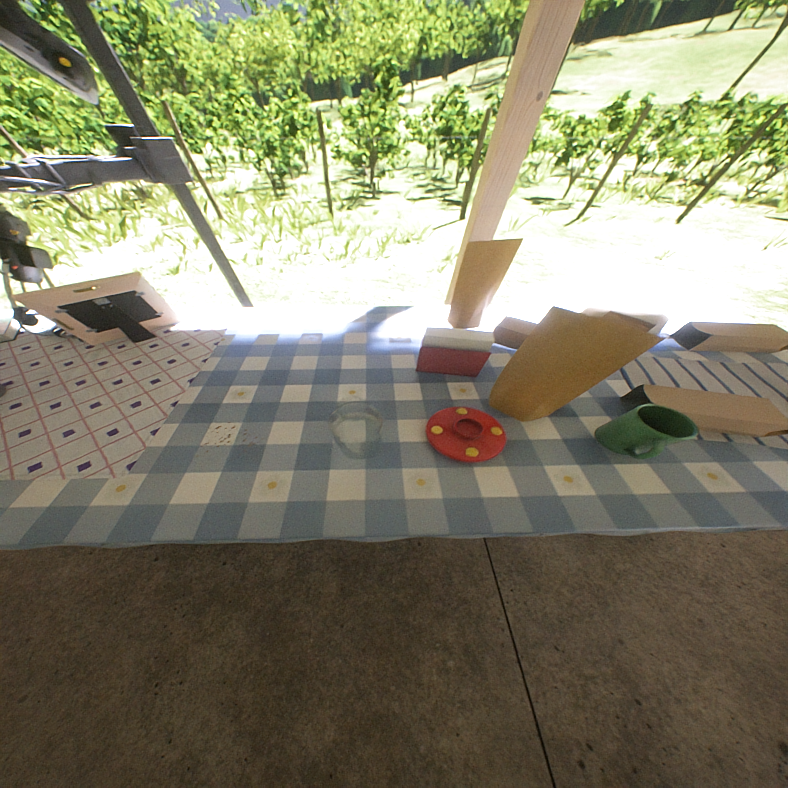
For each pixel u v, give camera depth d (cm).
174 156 64.7
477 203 83.2
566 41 54.7
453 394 54.0
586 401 52.6
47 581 87.1
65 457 43.7
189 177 68.9
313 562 90.9
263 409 51.2
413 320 74.6
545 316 34.8
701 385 55.7
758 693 69.8
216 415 50.1
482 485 40.3
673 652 75.3
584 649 75.7
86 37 48.6
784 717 67.0
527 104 62.7
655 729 65.7
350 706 68.3
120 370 59.3
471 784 60.2
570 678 71.7
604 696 69.5
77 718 67.0
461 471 42.0
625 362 32.3
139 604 82.9
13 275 57.4
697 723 66.3
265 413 50.5
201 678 71.8
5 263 55.6
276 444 45.6
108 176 62.4
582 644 76.4
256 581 87.1
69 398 53.2
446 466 42.6
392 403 52.3
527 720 66.7
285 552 93.0
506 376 45.8
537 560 91.2
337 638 77.4
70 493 39.5
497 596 84.3
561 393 41.1
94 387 55.4
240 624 79.6
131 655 74.9
